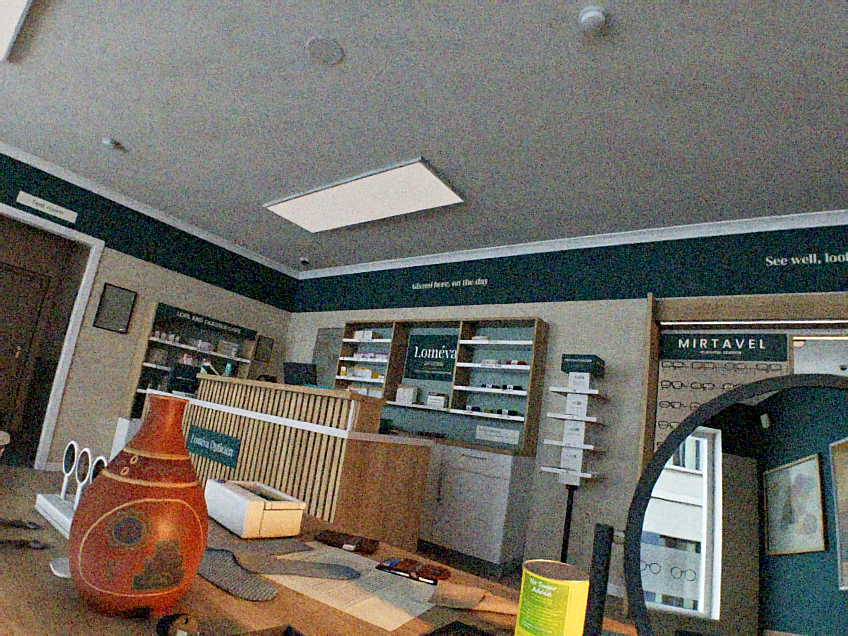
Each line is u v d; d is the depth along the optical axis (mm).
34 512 644
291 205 3900
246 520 752
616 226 3453
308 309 5759
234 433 2450
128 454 453
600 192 3027
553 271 3882
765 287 2895
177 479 461
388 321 4517
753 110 2041
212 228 4807
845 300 2399
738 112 2077
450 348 4257
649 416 2887
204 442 2603
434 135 2708
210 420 2643
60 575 460
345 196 3597
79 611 401
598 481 3236
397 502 2206
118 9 1975
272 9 1925
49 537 564
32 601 393
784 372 2665
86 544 401
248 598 520
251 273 5464
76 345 3948
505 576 3138
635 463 3120
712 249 3160
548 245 3928
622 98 2154
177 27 2074
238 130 2923
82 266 5015
